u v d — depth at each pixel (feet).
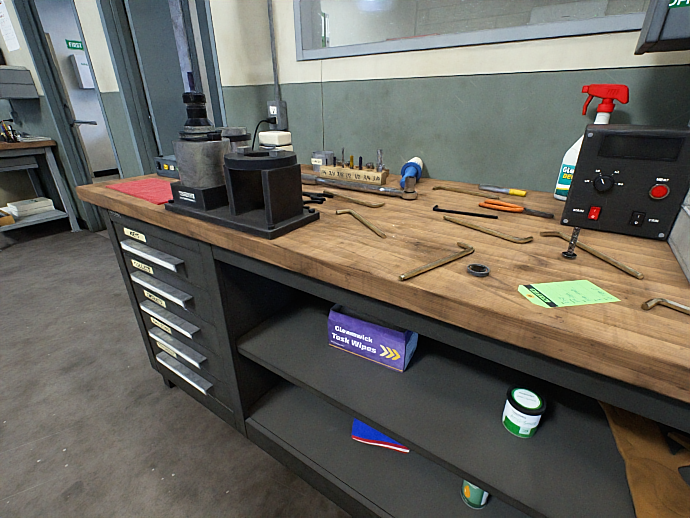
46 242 10.053
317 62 4.230
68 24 16.501
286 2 4.178
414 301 1.655
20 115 10.797
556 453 2.234
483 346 1.661
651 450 2.214
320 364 3.009
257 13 4.470
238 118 5.357
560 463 2.172
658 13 1.820
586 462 2.177
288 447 3.319
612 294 1.545
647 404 1.339
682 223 1.934
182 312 3.536
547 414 2.512
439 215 2.635
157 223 2.876
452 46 3.323
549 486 2.043
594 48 2.771
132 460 3.886
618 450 2.241
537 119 3.159
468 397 2.662
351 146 4.382
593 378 1.420
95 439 4.133
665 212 2.061
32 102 9.862
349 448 3.304
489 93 3.303
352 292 2.033
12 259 8.965
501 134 3.370
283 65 4.529
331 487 3.043
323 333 3.413
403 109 3.832
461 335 1.709
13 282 7.803
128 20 7.104
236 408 3.598
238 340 3.322
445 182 3.706
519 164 3.374
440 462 2.225
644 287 1.600
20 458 3.918
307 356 3.106
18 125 11.236
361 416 2.531
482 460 2.194
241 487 3.604
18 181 11.451
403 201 3.012
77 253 9.295
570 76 2.918
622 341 1.243
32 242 10.062
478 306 1.474
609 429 2.394
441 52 3.411
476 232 2.287
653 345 1.222
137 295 4.097
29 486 3.630
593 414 2.509
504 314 1.420
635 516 1.893
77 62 16.736
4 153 9.107
